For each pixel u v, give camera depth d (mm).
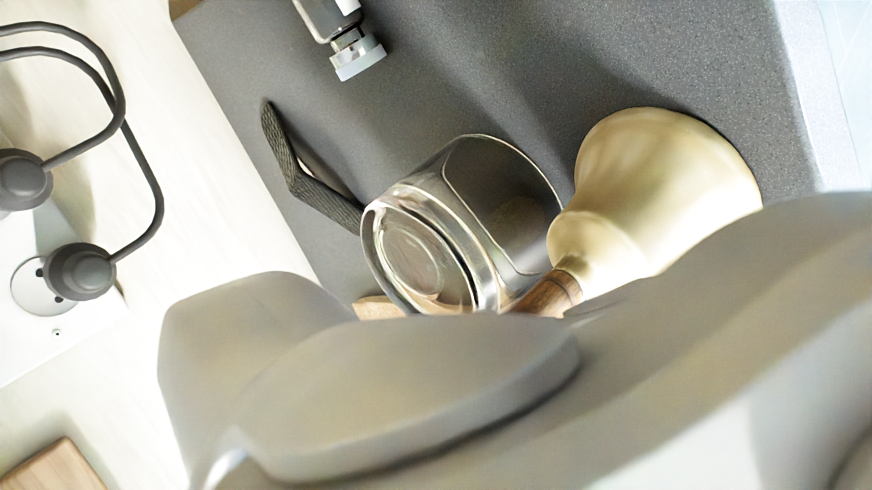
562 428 60
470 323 78
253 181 573
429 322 81
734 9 255
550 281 270
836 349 57
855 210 68
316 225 552
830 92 271
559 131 335
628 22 283
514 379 67
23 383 481
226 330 137
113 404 512
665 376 62
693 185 281
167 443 534
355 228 504
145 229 524
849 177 280
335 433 67
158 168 529
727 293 68
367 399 69
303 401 76
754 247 74
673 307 77
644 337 75
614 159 294
